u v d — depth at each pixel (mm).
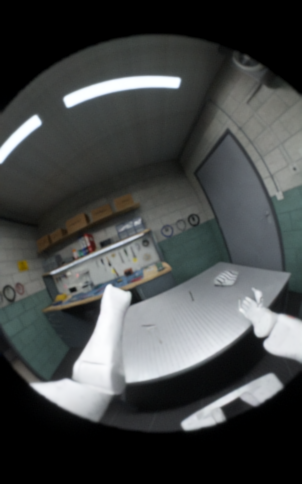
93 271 1866
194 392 320
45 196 1435
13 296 629
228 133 934
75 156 1151
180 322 618
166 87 629
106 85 413
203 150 1495
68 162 1168
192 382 440
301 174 406
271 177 730
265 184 853
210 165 1538
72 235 1791
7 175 509
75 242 1886
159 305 932
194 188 2255
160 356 387
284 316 133
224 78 366
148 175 2186
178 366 297
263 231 1096
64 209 1897
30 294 995
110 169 1844
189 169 2108
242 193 1226
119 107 766
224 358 573
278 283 437
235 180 1242
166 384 482
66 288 1740
